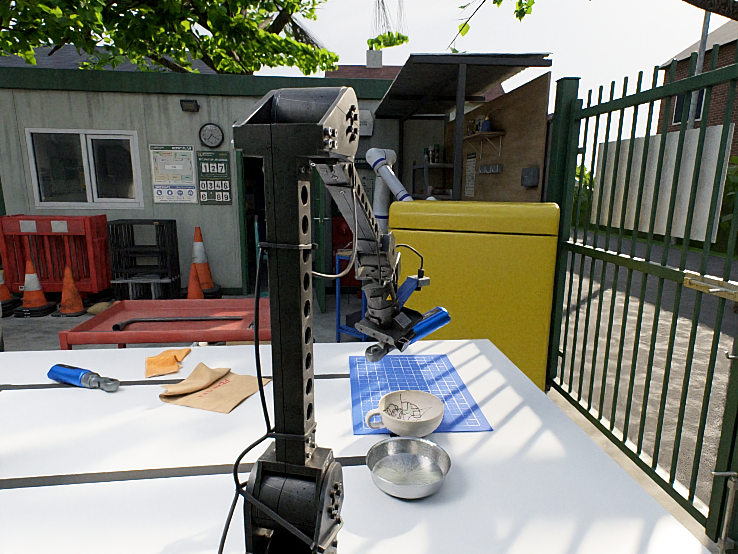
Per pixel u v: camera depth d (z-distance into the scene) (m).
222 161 5.503
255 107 0.446
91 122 5.316
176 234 5.498
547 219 2.141
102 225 5.447
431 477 0.829
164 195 5.527
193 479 0.838
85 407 1.099
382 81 5.432
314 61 6.521
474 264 2.288
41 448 0.933
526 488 0.822
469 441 0.967
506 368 1.348
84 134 5.339
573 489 0.821
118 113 5.320
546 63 2.968
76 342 1.587
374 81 5.425
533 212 2.163
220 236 5.683
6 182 5.371
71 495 0.796
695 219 1.953
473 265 2.291
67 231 5.090
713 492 1.815
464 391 1.191
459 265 2.315
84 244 5.479
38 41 8.185
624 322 2.377
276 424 0.467
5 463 0.885
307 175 0.433
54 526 0.726
